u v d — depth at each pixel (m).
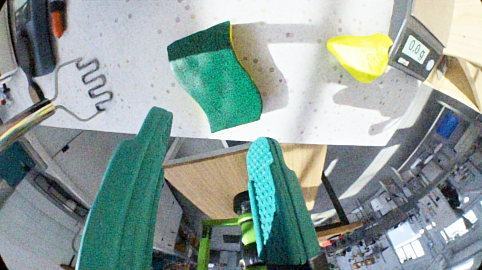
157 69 0.135
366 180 2.029
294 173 0.069
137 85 0.143
